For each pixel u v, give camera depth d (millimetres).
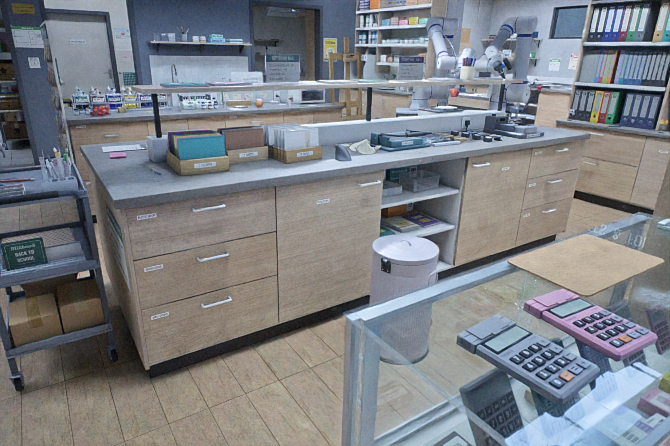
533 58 8588
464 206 2855
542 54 8644
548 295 914
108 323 2106
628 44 4299
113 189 1811
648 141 4162
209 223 1946
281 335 2429
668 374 1243
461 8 6335
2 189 1840
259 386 2055
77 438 1762
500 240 3192
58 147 5926
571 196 3540
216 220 1959
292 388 2047
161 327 1974
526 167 3090
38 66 5538
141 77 6198
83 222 2405
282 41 11912
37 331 1969
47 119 5765
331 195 2257
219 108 4442
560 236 3845
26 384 2039
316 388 2050
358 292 2575
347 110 5329
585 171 4697
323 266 2372
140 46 6082
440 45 3943
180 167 2006
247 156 2285
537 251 1172
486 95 6490
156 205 1798
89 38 8039
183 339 2052
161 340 1993
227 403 1953
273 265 2196
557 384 663
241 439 1772
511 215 3171
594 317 838
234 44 6530
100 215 2509
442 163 2906
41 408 1905
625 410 1154
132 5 5878
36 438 1758
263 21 11476
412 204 3111
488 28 9498
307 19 7717
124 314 2365
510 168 2995
